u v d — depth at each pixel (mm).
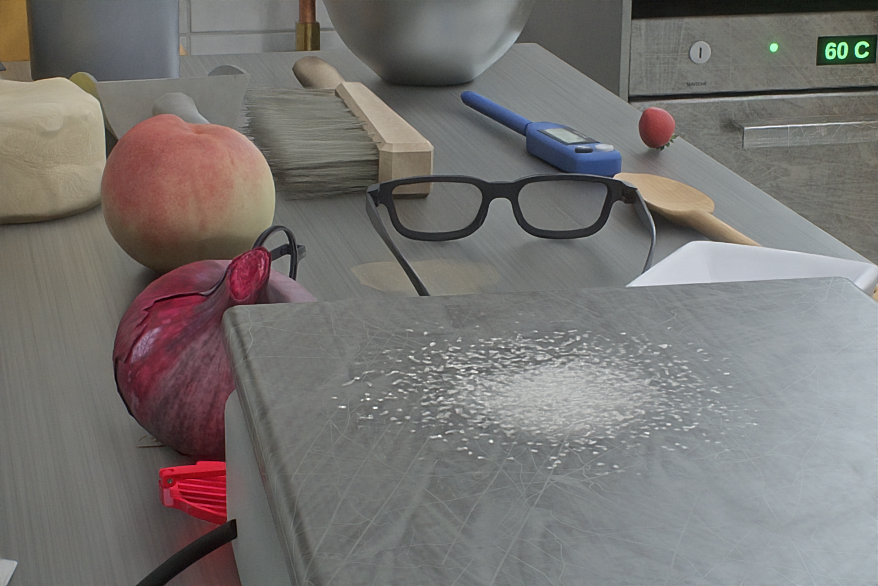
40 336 932
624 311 685
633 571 495
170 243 992
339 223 1116
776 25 2223
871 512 530
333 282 1014
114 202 997
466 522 521
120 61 1418
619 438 577
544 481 547
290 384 615
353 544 508
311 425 583
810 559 502
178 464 791
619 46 2163
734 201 1168
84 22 1407
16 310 967
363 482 545
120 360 783
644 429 583
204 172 986
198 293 780
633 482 547
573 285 1014
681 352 646
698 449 569
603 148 1210
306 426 583
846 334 665
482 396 607
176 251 996
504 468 555
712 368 633
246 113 1368
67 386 871
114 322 952
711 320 677
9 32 1665
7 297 986
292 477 548
